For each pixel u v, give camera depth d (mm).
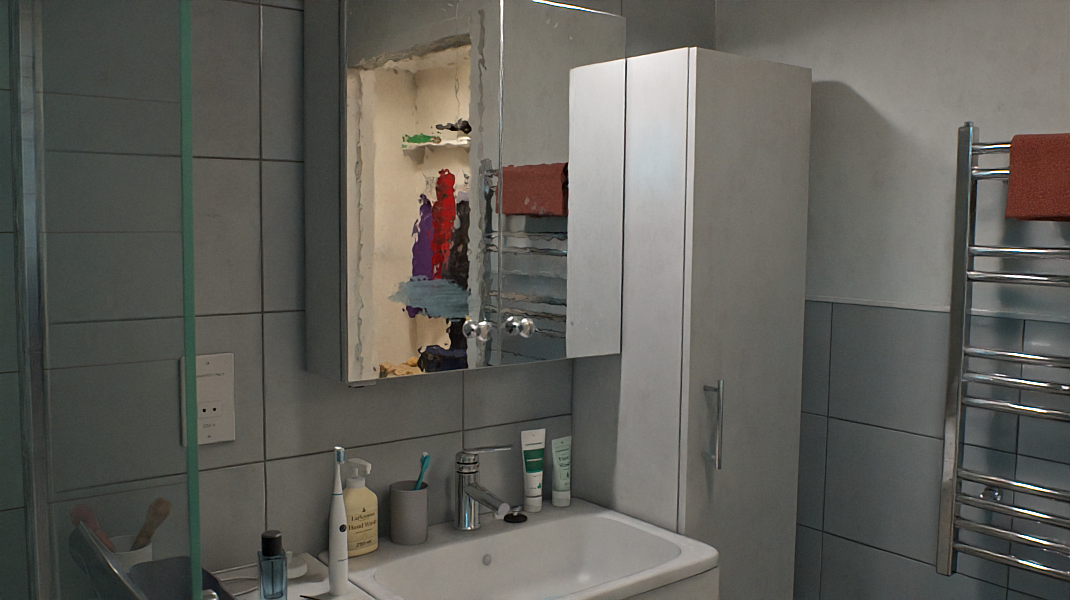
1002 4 1647
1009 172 1560
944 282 1760
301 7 1549
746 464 1840
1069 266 1578
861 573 1927
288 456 1594
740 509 1839
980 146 1608
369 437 1689
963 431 1669
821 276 1977
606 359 1890
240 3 1486
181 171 483
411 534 1660
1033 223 1623
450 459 1803
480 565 1713
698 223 1702
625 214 1828
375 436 1696
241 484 1544
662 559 1721
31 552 866
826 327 1972
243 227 1516
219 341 1505
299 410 1600
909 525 1837
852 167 1906
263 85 1519
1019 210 1549
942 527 1687
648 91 1764
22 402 865
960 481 1676
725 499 1807
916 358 1812
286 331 1575
